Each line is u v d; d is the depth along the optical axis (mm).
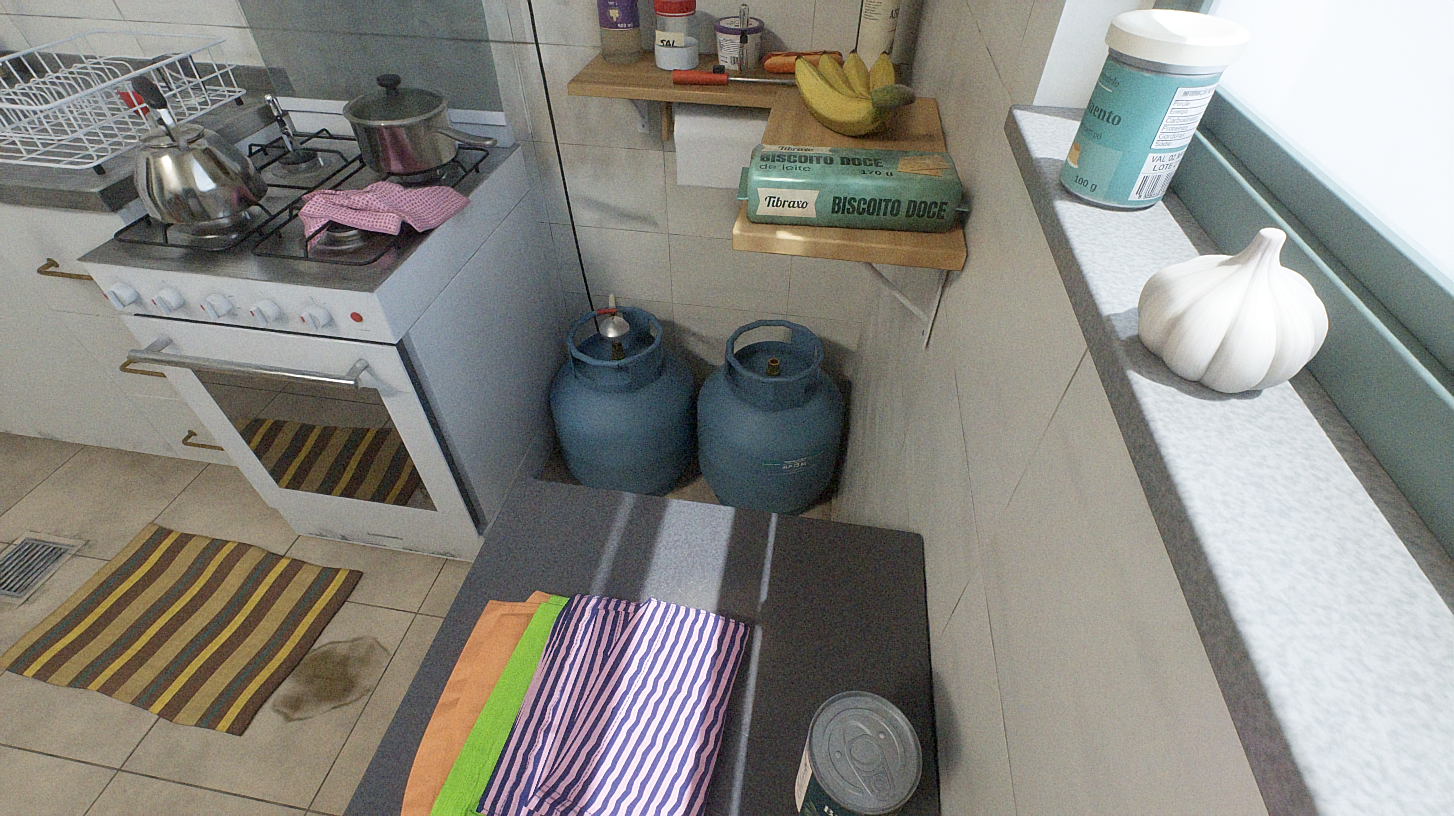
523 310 1493
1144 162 307
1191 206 322
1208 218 307
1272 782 148
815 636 537
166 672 1365
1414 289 206
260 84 1442
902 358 878
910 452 733
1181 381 231
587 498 640
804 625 544
